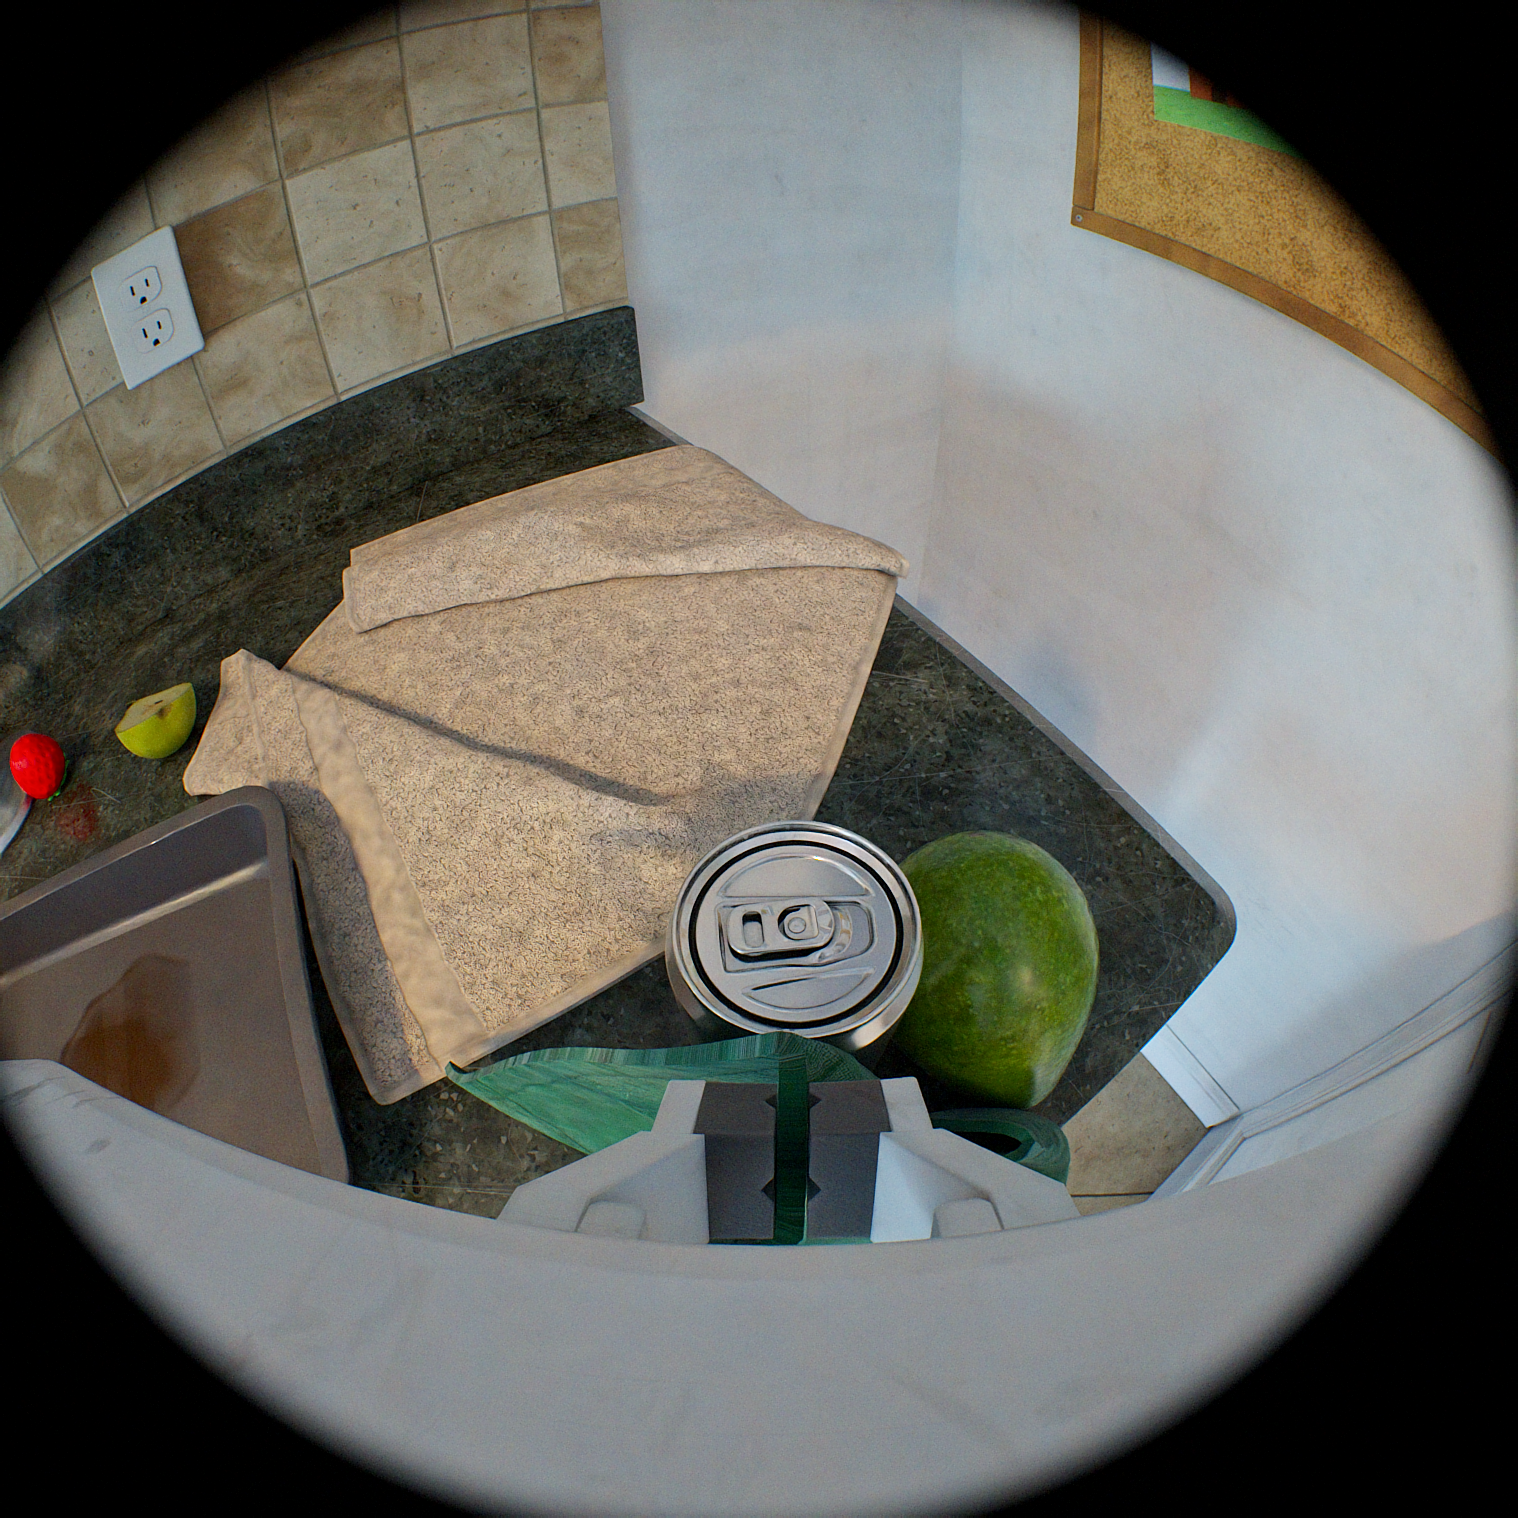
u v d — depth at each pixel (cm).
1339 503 47.0
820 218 60.5
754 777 35.4
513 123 39.3
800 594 44.0
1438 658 42.5
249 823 31.3
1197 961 28.6
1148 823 33.5
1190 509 63.8
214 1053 26.1
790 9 40.1
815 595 43.9
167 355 35.6
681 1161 7.4
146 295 31.1
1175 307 52.0
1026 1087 21.3
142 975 28.3
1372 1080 53.6
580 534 45.9
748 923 15.9
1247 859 75.0
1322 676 56.8
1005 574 94.7
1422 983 51.6
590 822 32.3
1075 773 35.2
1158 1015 27.4
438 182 40.2
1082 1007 19.9
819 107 50.2
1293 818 66.4
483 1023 27.9
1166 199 44.0
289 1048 26.7
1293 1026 73.7
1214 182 38.4
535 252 49.2
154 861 29.6
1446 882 47.0
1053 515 82.0
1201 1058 94.1
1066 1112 25.4
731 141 49.9
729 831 32.7
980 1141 24.3
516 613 44.2
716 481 52.9
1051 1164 21.2
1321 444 45.9
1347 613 51.2
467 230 44.6
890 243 66.4
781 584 44.7
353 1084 26.2
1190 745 77.9
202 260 33.3
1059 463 76.9
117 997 27.3
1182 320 52.2
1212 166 37.4
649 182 49.9
